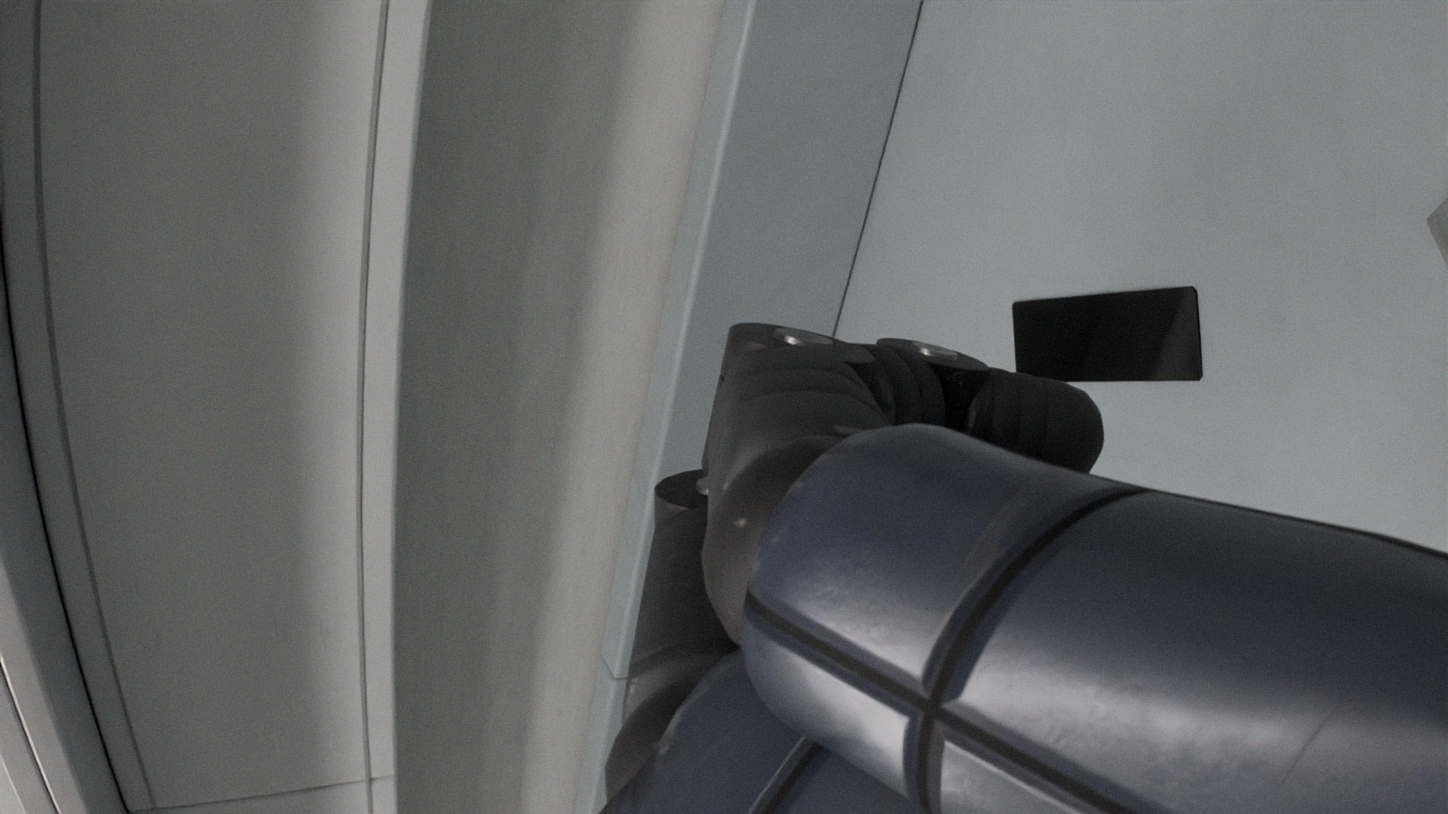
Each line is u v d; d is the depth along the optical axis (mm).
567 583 480
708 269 392
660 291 415
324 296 297
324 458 327
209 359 290
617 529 475
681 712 68
